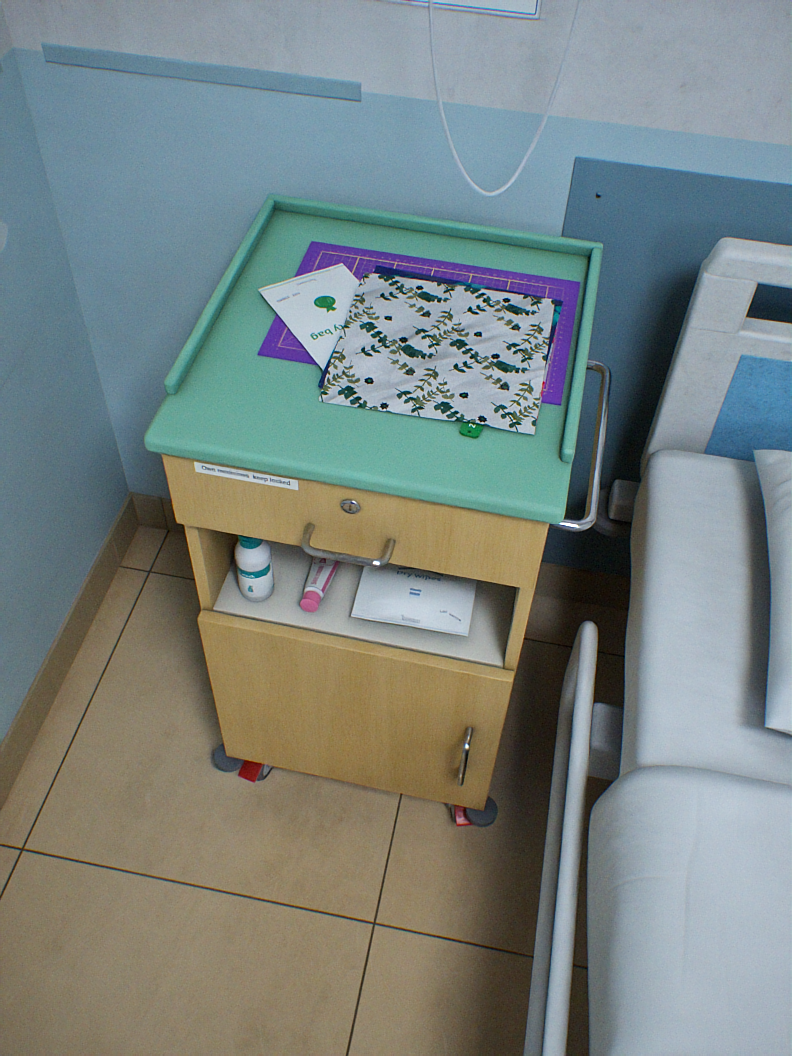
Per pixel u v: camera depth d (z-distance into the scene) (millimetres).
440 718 1411
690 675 1152
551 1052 1037
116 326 1701
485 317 1219
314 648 1341
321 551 1115
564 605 2011
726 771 1076
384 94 1301
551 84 1250
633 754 1125
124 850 1651
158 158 1438
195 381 1133
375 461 1060
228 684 1466
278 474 1073
